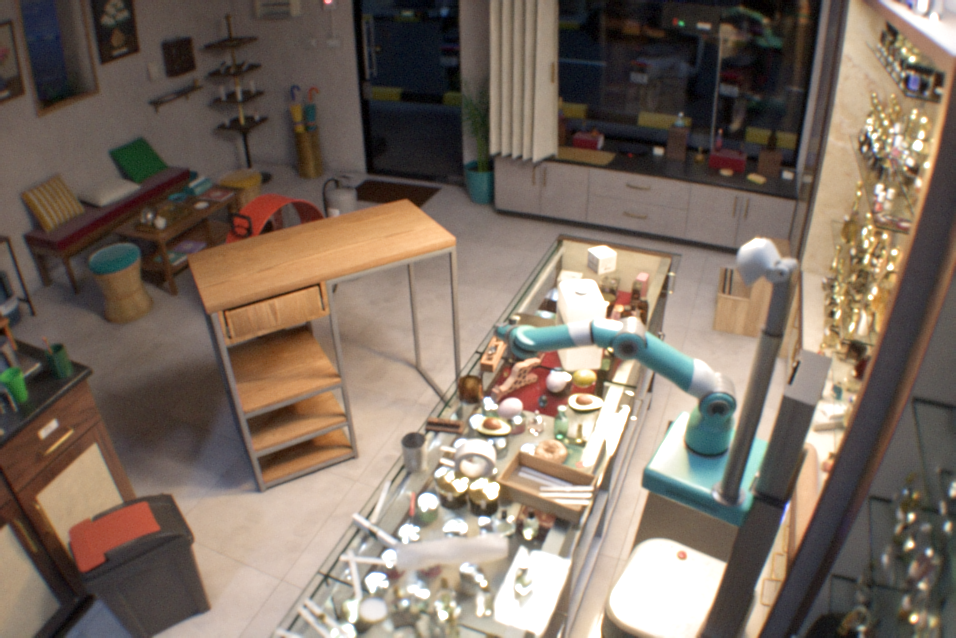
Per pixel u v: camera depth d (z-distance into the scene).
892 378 1.443
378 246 2.810
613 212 4.994
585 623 2.433
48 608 2.175
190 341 4.004
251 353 3.069
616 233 5.137
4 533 1.964
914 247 1.278
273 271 2.650
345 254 2.756
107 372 3.743
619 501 2.939
